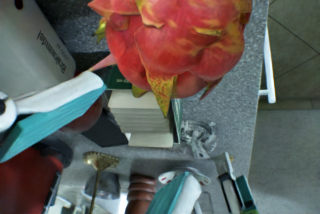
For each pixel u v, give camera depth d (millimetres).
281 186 1670
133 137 391
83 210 1039
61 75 298
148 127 343
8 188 495
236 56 183
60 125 142
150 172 678
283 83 1795
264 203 1644
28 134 112
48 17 300
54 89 126
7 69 267
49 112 116
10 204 488
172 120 396
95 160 618
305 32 1432
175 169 605
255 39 297
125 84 308
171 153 571
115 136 498
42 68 270
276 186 1676
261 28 284
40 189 528
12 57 251
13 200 492
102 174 700
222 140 500
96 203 1022
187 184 146
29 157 525
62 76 300
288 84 1798
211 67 180
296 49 1539
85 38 322
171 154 575
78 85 137
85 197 953
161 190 161
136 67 189
